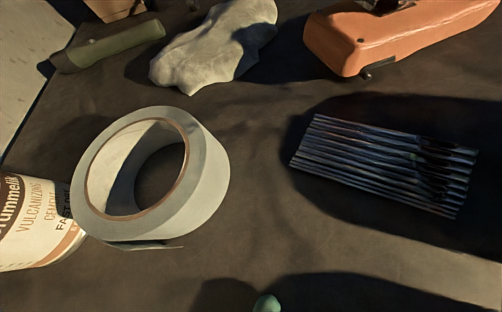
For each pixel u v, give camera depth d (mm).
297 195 151
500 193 122
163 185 186
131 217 127
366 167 141
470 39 171
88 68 322
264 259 138
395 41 145
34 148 264
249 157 176
